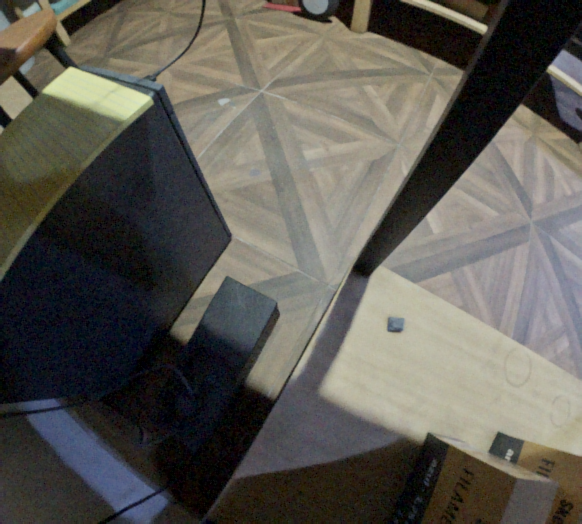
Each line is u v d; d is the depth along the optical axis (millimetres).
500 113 122
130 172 261
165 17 1049
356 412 374
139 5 1160
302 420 370
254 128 734
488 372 387
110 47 970
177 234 407
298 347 543
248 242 618
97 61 931
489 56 99
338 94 789
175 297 501
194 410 368
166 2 1137
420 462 332
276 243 617
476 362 394
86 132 203
